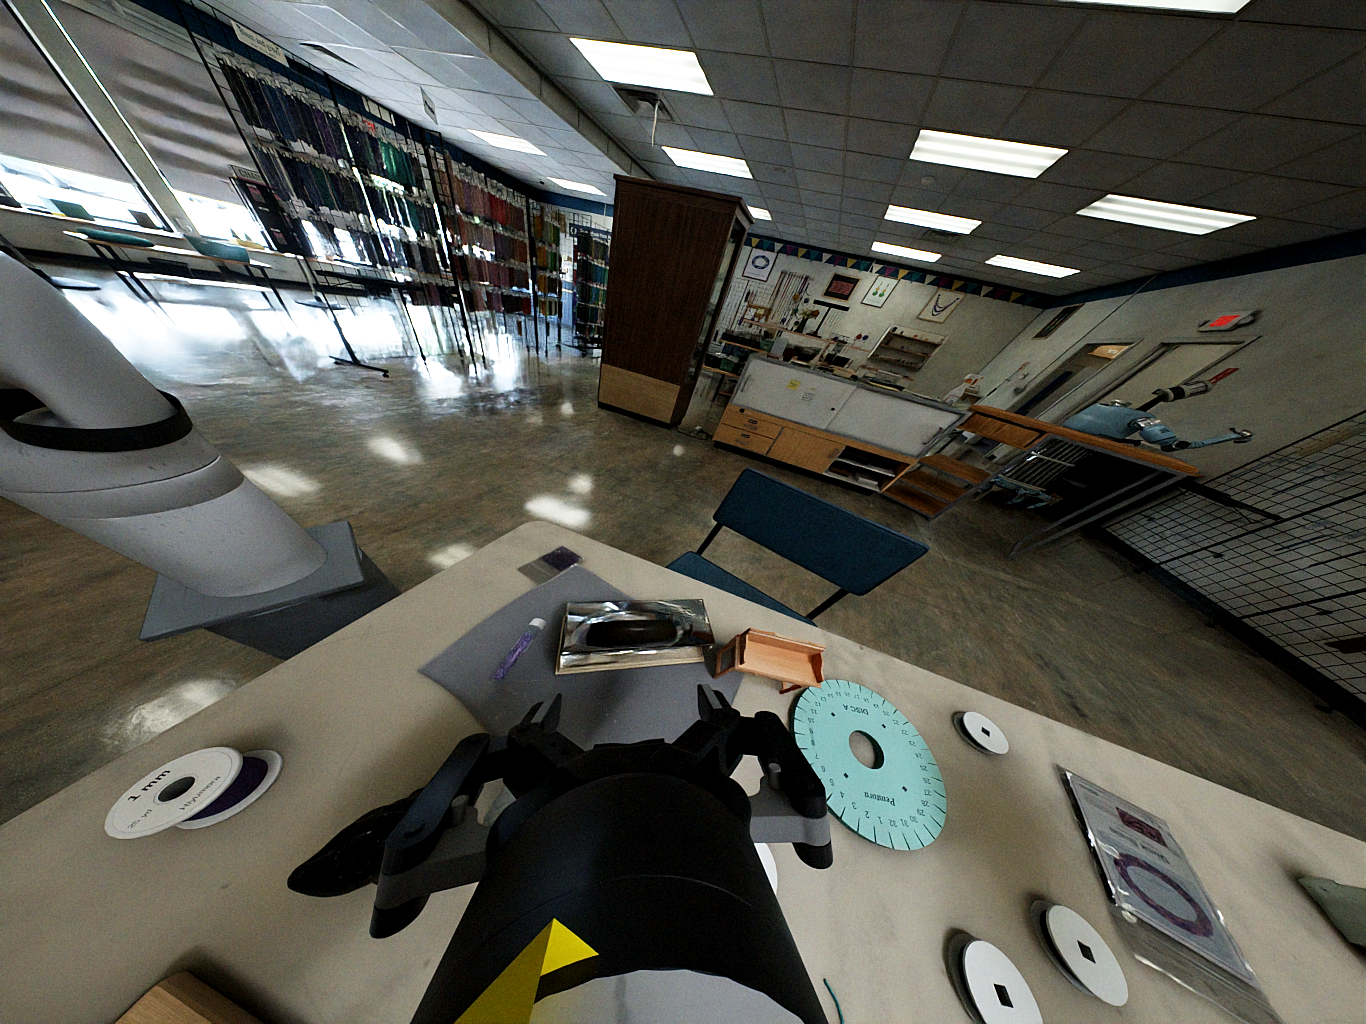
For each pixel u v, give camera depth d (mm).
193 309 2865
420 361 2997
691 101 2910
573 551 448
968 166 2849
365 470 1472
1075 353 4462
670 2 2013
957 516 2582
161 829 163
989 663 1285
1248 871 289
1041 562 2189
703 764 119
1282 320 2552
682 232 1881
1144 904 250
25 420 186
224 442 1426
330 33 3273
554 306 4237
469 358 3445
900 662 406
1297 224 2545
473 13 2476
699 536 1594
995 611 1594
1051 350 4981
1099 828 288
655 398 2689
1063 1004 202
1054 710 1158
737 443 2589
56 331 160
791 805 104
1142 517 2654
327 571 337
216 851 183
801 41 2050
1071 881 255
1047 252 4098
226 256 3355
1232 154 2078
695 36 2213
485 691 278
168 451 209
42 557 866
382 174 2097
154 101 3514
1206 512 2229
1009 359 5952
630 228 1958
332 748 229
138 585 859
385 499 1339
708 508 1845
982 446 5795
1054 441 2732
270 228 3387
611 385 2756
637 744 133
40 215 3114
